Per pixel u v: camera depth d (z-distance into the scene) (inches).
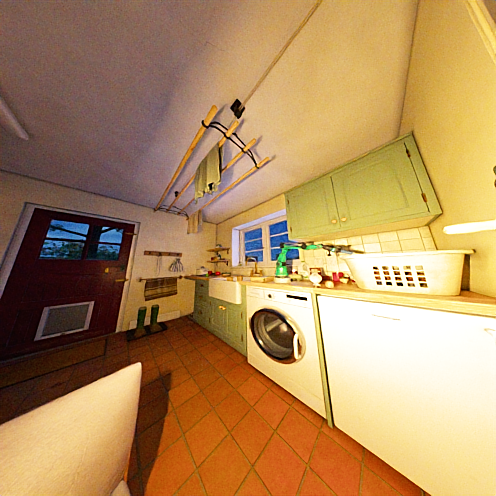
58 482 7.93
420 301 19.14
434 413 17.48
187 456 21.68
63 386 35.19
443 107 19.65
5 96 29.41
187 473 19.88
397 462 19.01
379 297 22.17
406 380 19.43
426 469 17.33
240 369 40.04
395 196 31.37
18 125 34.59
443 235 28.32
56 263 56.50
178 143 41.11
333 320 26.82
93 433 9.63
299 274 48.49
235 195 71.15
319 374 27.97
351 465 20.40
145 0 19.17
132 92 29.10
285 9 20.02
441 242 29.87
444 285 20.19
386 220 31.83
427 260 20.95
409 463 18.30
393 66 25.94
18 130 35.11
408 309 20.23
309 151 44.76
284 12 20.25
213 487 18.56
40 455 7.98
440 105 20.14
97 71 25.94
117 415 10.97
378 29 21.85
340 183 40.15
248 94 29.77
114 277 68.00
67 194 60.89
